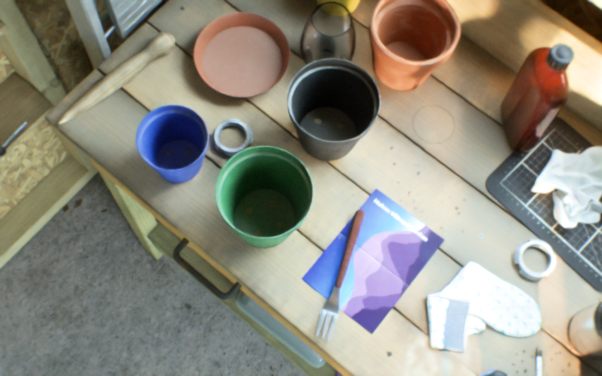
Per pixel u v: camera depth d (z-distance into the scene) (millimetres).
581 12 1134
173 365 1844
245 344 1869
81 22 1091
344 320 1047
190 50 1182
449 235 1096
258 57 1180
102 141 1123
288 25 1205
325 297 1056
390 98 1168
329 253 1078
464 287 1052
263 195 1103
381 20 1114
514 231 1102
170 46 1155
